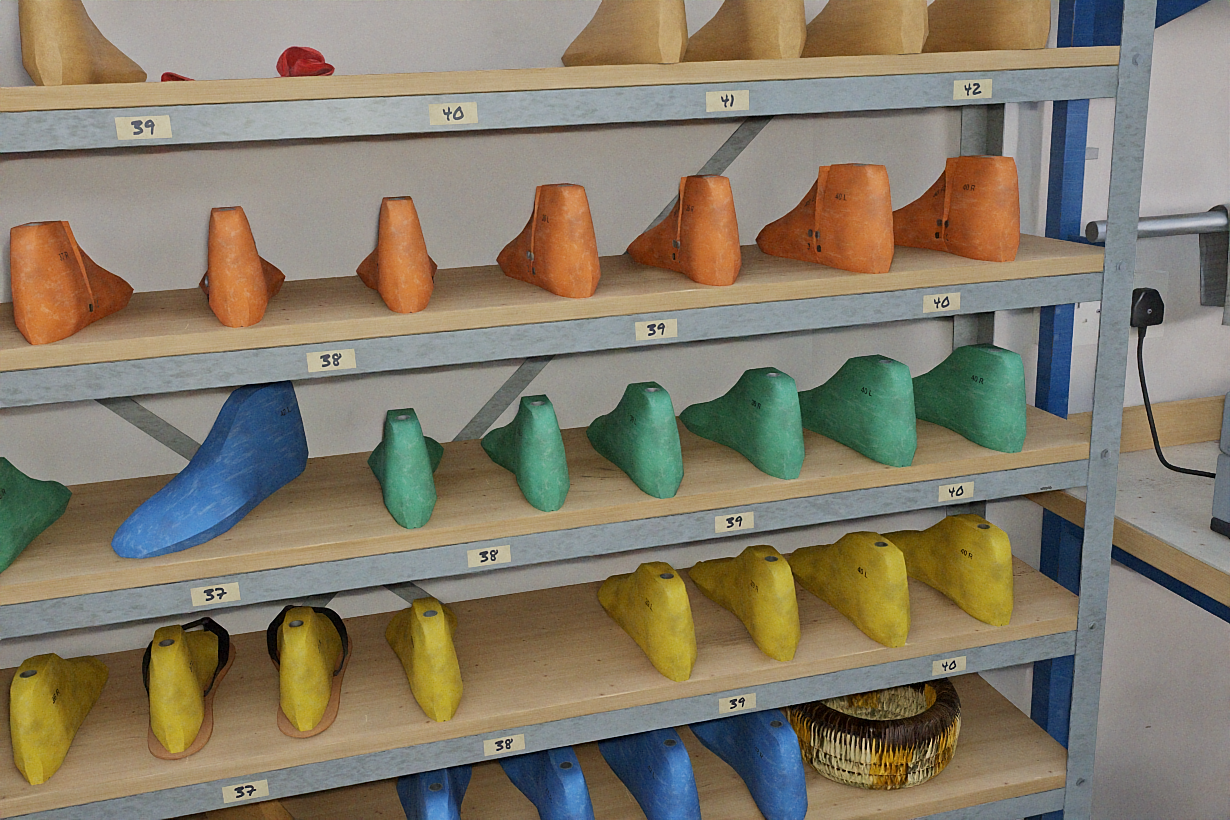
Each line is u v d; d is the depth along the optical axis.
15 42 1.101
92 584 0.959
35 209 1.142
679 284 1.060
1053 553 1.478
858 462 1.153
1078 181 1.358
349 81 0.909
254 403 1.112
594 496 1.089
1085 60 1.069
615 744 1.322
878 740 1.242
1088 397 1.524
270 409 1.133
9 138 0.858
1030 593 1.294
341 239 1.225
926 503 1.150
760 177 1.328
